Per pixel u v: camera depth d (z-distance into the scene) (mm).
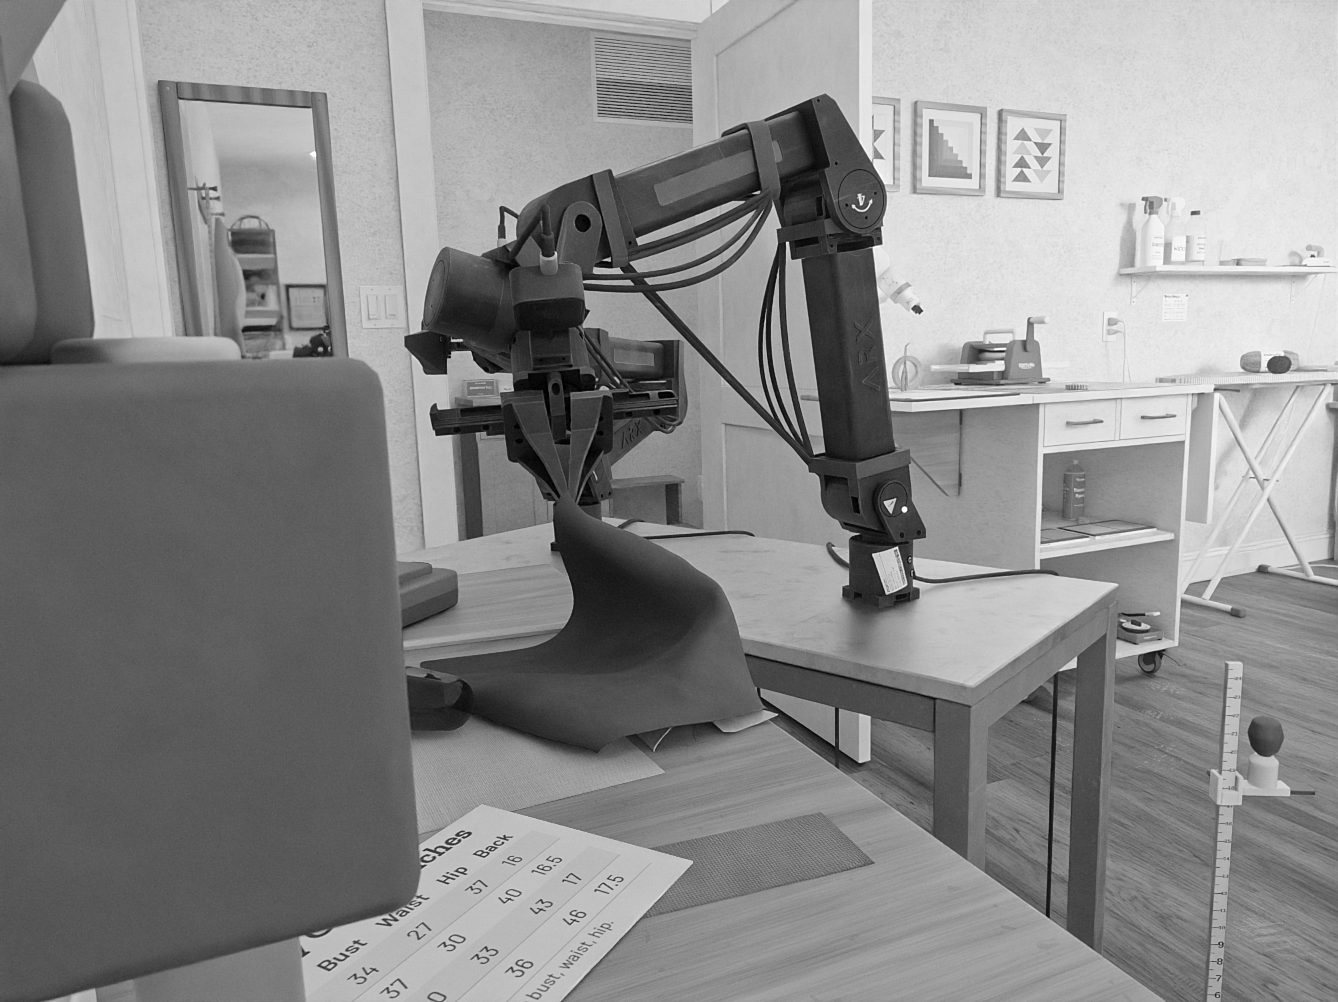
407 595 714
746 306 2708
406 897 116
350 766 111
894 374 2970
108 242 2003
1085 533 2833
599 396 630
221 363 102
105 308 1882
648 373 1288
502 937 328
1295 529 4277
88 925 102
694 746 487
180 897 105
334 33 2436
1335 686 2797
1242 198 3860
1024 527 2639
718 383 2896
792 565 1049
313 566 106
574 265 602
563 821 413
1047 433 2570
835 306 813
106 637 99
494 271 671
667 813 417
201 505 101
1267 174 3900
